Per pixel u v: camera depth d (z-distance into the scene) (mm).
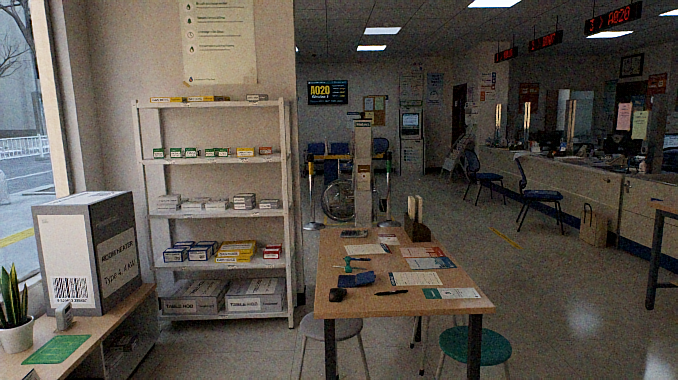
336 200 6314
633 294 3356
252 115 3016
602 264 4021
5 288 1876
